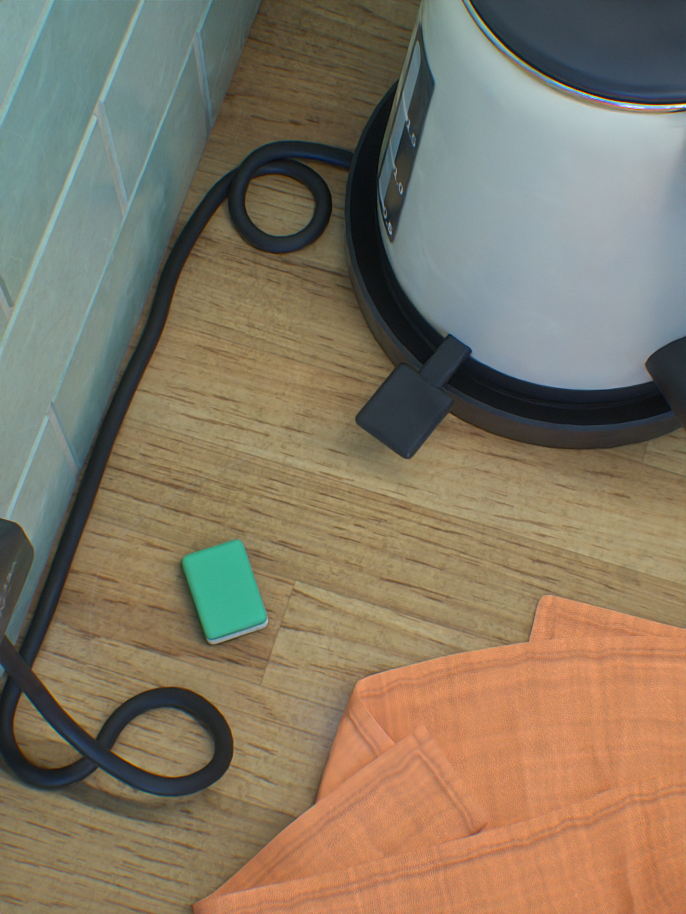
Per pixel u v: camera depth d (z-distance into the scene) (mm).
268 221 777
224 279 768
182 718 711
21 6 517
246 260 771
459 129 613
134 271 728
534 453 745
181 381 754
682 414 685
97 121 619
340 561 731
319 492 740
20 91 537
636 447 746
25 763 700
